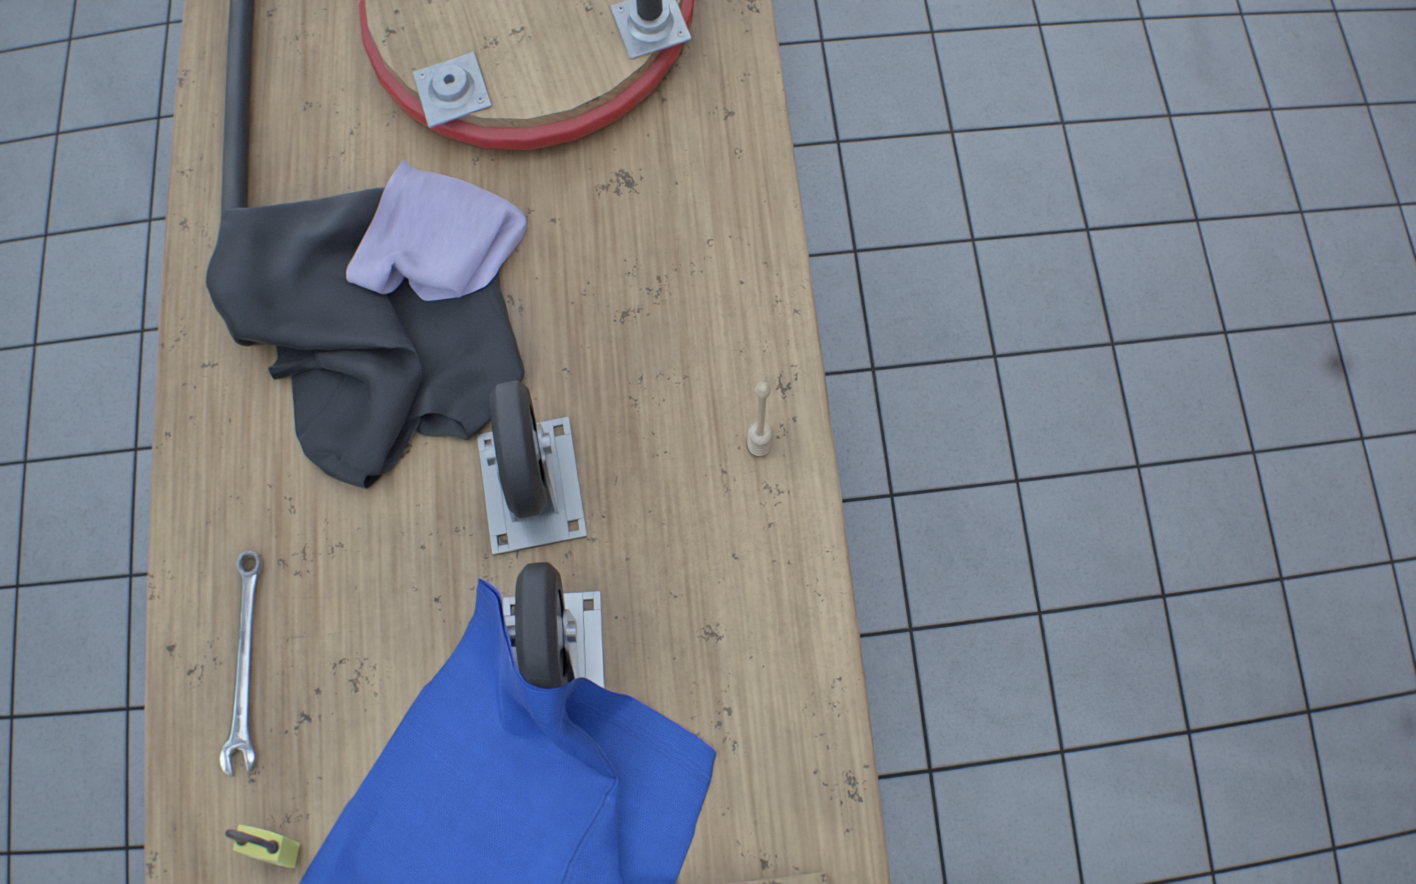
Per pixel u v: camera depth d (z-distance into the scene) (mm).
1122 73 2404
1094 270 2266
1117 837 1948
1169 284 2258
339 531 1166
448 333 1228
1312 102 2388
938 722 2009
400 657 1129
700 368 1218
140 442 2160
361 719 1111
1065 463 2148
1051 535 2108
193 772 1094
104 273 2267
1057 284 2256
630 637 1136
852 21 2438
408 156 1294
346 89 1321
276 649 1130
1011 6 2452
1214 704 2015
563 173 1287
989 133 2357
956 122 2365
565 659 1093
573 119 1267
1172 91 2392
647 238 1263
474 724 1108
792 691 1120
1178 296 2250
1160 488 2134
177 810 1082
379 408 1171
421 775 1093
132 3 2466
